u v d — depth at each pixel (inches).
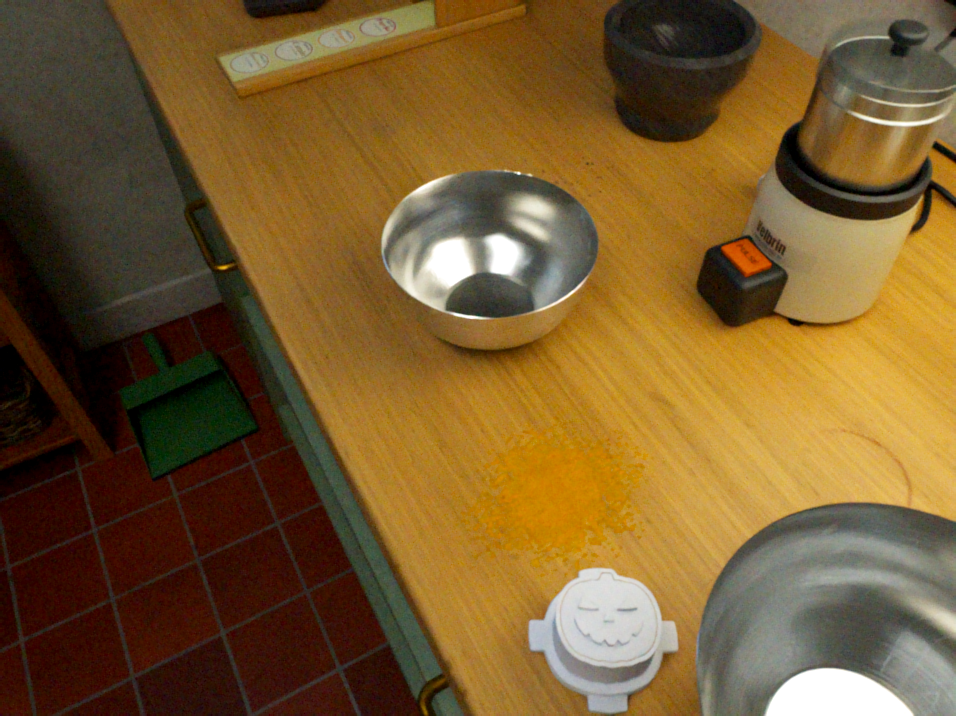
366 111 30.43
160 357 65.70
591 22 34.44
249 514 59.21
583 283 20.70
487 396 21.83
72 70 53.49
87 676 51.91
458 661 17.32
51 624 54.12
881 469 20.24
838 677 16.97
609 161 28.32
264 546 57.57
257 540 57.87
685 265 24.96
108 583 56.00
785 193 21.17
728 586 15.46
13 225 58.89
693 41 29.50
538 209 23.82
